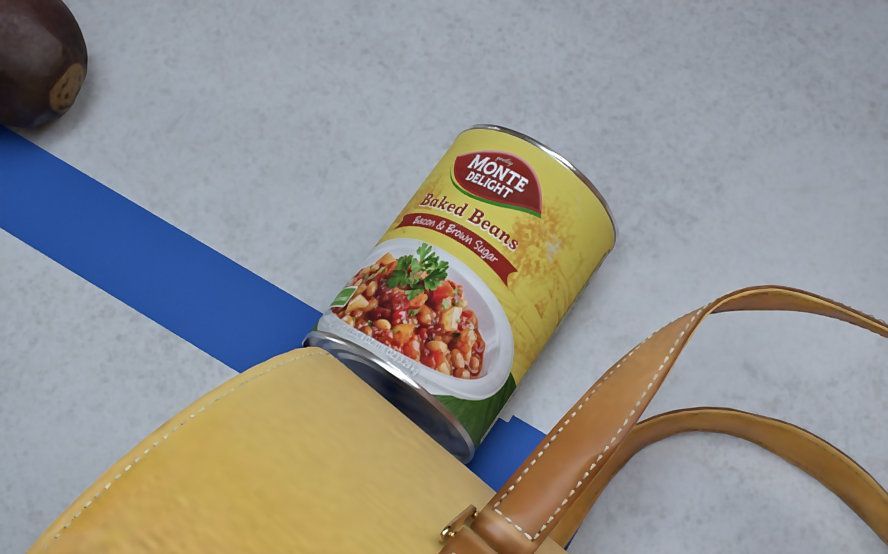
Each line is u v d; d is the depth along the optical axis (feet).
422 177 1.778
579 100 1.830
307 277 1.715
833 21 1.890
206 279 1.711
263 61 1.849
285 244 1.734
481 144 1.538
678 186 1.778
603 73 1.849
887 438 1.638
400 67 1.848
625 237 1.745
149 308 1.693
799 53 1.867
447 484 1.231
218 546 1.071
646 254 1.736
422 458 1.248
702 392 1.659
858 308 1.709
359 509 1.137
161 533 1.069
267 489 1.116
